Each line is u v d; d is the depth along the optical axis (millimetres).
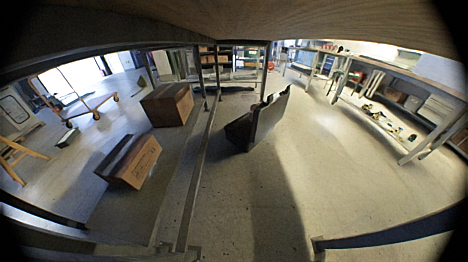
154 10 150
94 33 93
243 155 905
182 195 660
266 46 1285
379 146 921
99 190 624
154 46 397
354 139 1020
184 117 914
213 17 250
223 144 1001
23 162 677
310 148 946
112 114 1523
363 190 611
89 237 398
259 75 3022
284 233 498
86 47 90
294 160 855
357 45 2636
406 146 670
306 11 164
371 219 465
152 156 609
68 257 60
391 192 553
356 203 556
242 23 333
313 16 184
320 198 618
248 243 474
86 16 76
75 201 528
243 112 1425
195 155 908
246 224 543
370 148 908
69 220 344
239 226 536
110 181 448
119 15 119
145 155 553
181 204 618
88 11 76
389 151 856
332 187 662
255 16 243
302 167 802
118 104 1826
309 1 122
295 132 1118
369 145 941
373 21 115
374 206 516
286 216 561
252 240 484
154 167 600
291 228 512
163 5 138
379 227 419
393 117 1450
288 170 789
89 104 1472
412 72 546
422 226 99
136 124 1270
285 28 367
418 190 500
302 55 4794
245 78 1731
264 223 543
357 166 767
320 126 1197
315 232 481
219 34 647
